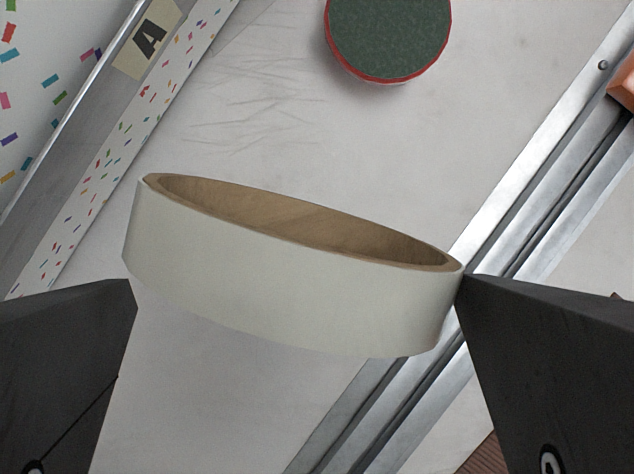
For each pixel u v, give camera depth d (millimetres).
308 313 89
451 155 286
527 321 86
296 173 285
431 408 288
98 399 98
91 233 286
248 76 277
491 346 102
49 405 79
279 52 276
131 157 260
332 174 285
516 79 281
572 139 270
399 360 292
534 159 285
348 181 286
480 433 309
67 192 190
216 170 283
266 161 283
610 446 63
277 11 273
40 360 76
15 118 151
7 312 75
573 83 282
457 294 124
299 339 90
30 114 154
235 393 301
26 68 144
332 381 302
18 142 157
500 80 281
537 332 82
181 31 212
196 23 222
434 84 280
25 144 160
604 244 296
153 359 297
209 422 303
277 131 281
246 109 279
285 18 273
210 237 90
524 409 87
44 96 154
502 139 286
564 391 74
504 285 99
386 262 93
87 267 288
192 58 248
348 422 302
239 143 281
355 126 282
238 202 158
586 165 282
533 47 279
